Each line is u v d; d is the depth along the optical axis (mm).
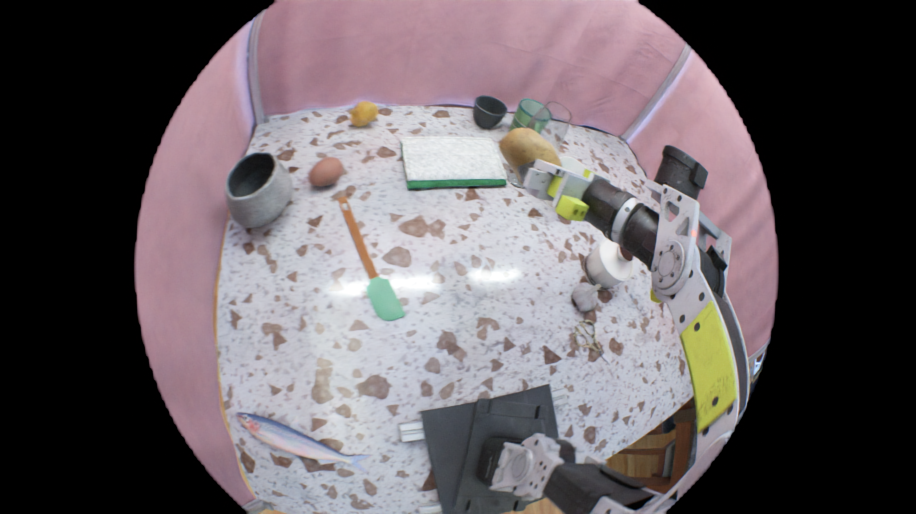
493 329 549
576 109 833
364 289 523
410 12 466
